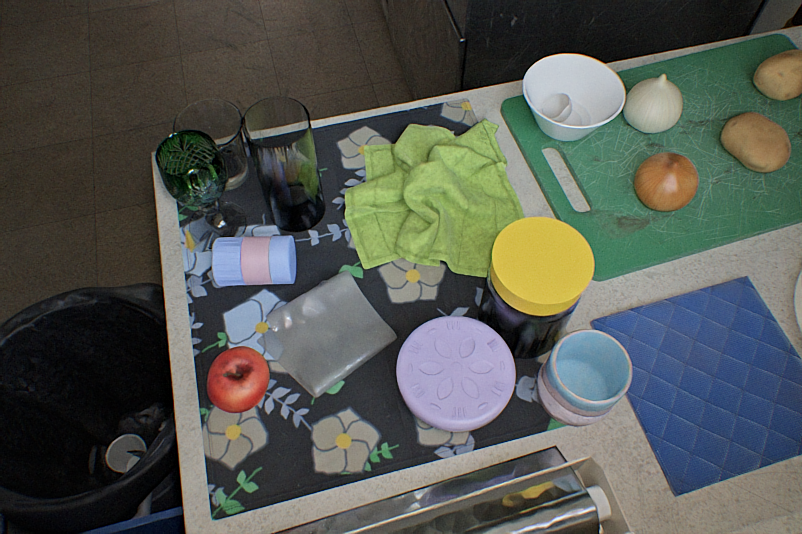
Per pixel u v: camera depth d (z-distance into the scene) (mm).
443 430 681
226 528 634
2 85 2170
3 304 1762
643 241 784
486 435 678
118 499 971
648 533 632
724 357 715
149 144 2042
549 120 797
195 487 653
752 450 660
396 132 885
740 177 832
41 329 1124
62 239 1866
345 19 2332
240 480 656
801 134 868
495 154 864
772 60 871
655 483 655
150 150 2030
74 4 2373
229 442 675
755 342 720
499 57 1388
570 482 605
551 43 1392
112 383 1310
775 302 757
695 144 859
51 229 1883
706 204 811
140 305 1112
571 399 600
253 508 642
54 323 1138
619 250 777
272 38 2283
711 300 745
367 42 2272
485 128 874
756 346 717
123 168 1994
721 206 809
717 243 783
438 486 624
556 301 599
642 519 638
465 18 1276
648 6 1373
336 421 686
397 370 645
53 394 1188
